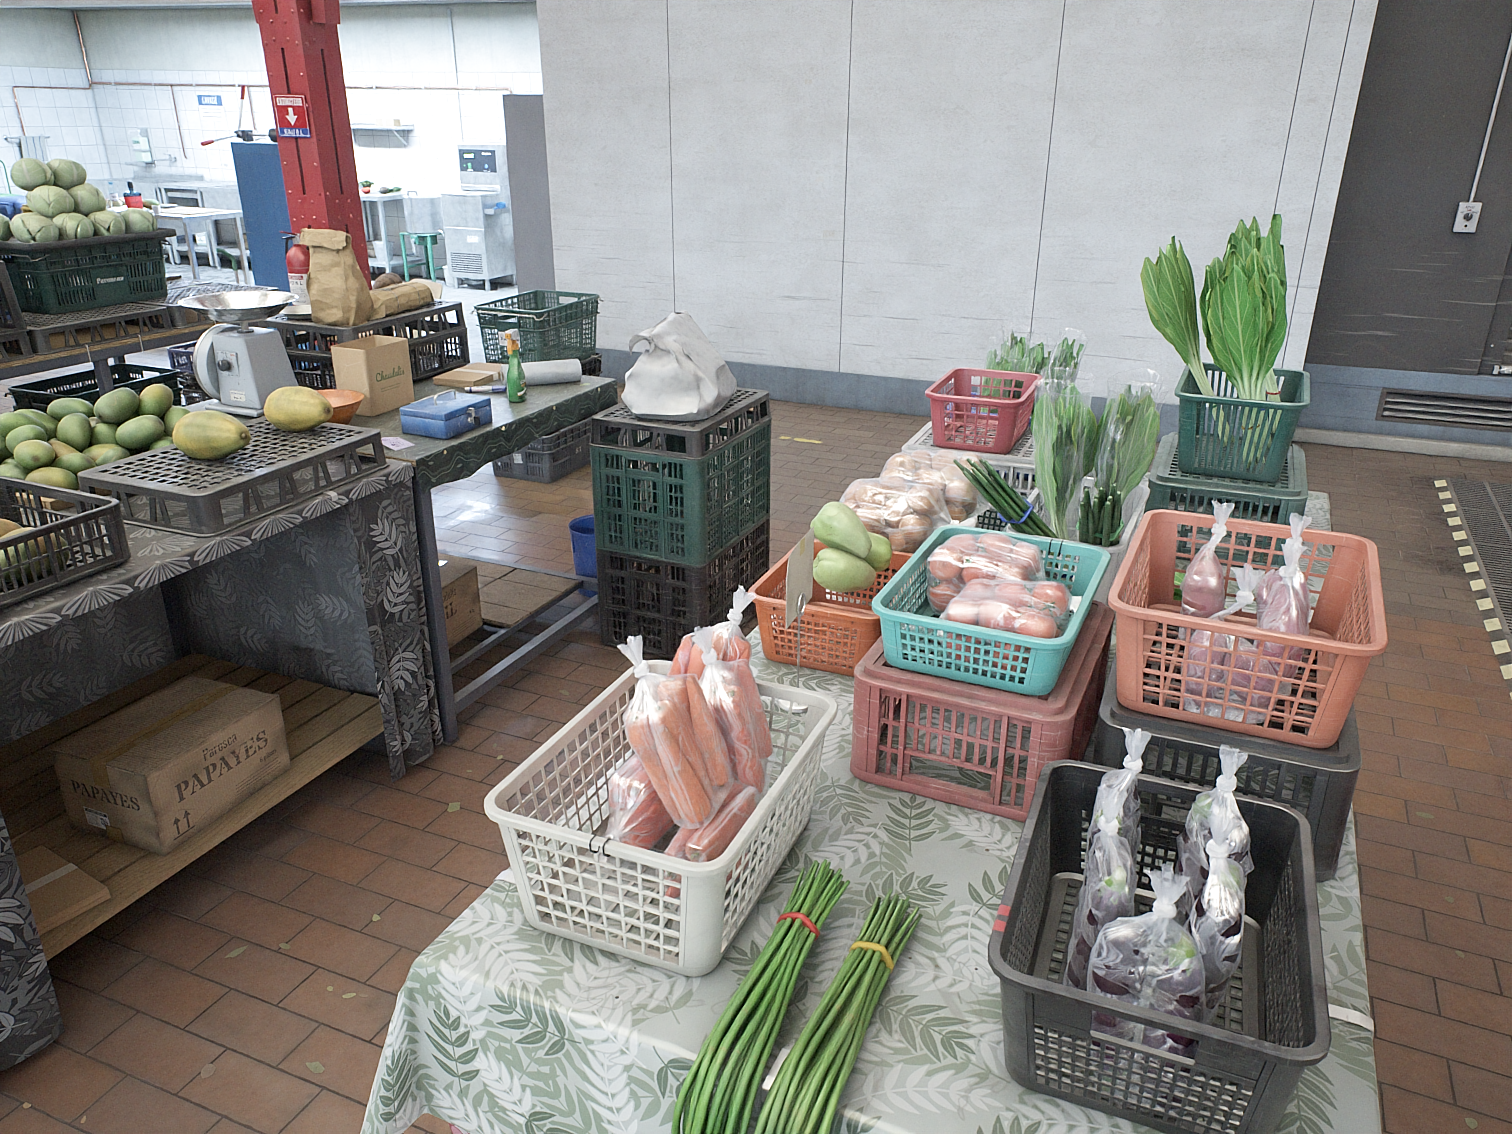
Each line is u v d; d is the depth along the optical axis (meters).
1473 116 5.601
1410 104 5.683
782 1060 1.125
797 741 1.685
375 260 11.864
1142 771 1.433
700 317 7.276
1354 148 5.837
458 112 11.331
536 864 1.337
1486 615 4.233
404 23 11.257
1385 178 5.828
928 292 6.615
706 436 4.174
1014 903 1.130
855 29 6.278
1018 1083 1.104
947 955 1.266
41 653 3.218
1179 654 1.576
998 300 6.467
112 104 13.167
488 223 11.099
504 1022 1.219
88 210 4.702
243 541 2.508
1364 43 5.379
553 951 1.270
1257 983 1.226
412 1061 1.287
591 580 4.194
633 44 6.829
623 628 3.914
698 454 3.549
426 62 11.308
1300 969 1.079
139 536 2.466
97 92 13.195
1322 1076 1.118
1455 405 6.060
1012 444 2.492
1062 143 6.048
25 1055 2.234
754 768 1.387
